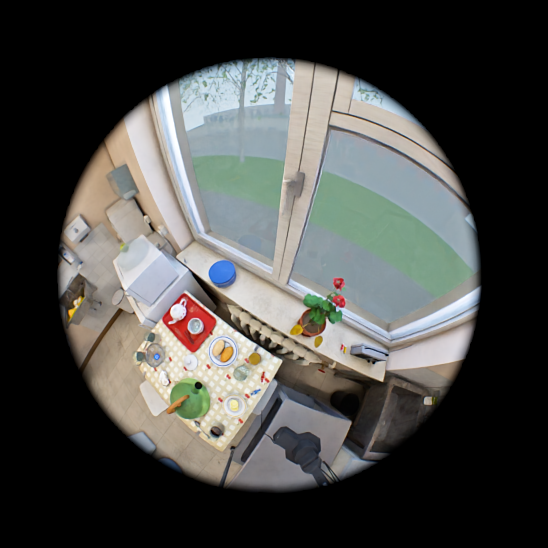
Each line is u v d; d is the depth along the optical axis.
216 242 0.975
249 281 0.922
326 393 1.119
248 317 0.926
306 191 0.366
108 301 1.164
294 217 0.462
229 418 0.515
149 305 0.722
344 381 1.183
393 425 0.437
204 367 0.671
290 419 0.493
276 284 0.893
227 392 0.604
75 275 0.644
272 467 0.317
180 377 0.611
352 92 0.110
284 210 0.430
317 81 0.119
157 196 0.641
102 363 0.901
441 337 0.316
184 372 0.634
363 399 1.018
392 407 0.551
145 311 0.717
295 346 0.835
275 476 0.278
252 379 0.661
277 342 0.855
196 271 0.944
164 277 0.773
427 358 0.343
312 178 0.326
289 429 0.454
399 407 0.511
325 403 1.054
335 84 0.110
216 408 0.541
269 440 0.420
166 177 0.623
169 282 0.830
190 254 1.037
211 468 0.545
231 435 0.454
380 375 0.570
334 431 0.433
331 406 1.028
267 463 0.333
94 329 0.964
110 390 0.743
